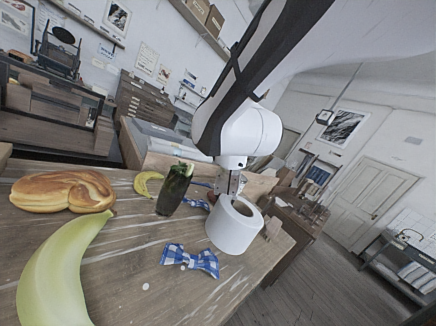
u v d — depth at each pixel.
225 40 2.948
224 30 2.839
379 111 3.296
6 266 0.182
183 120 2.732
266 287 1.308
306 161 4.130
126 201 0.366
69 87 0.480
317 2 0.083
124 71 2.247
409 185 2.852
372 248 3.064
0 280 0.170
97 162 0.468
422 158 2.791
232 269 0.338
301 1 0.086
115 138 0.663
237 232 0.353
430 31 0.085
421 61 2.500
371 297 2.075
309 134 4.238
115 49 2.091
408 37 0.089
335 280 2.022
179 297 0.240
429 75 2.649
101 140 0.467
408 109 2.993
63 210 0.274
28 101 0.445
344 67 3.458
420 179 2.764
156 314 0.208
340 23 0.087
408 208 2.812
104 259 0.237
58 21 1.699
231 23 2.850
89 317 0.177
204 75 3.059
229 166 0.350
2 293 0.163
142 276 0.241
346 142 3.619
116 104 1.915
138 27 2.116
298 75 4.620
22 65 0.407
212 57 2.967
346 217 3.414
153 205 0.399
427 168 2.735
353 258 3.054
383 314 1.861
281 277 1.580
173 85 2.798
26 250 0.203
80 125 0.546
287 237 0.609
